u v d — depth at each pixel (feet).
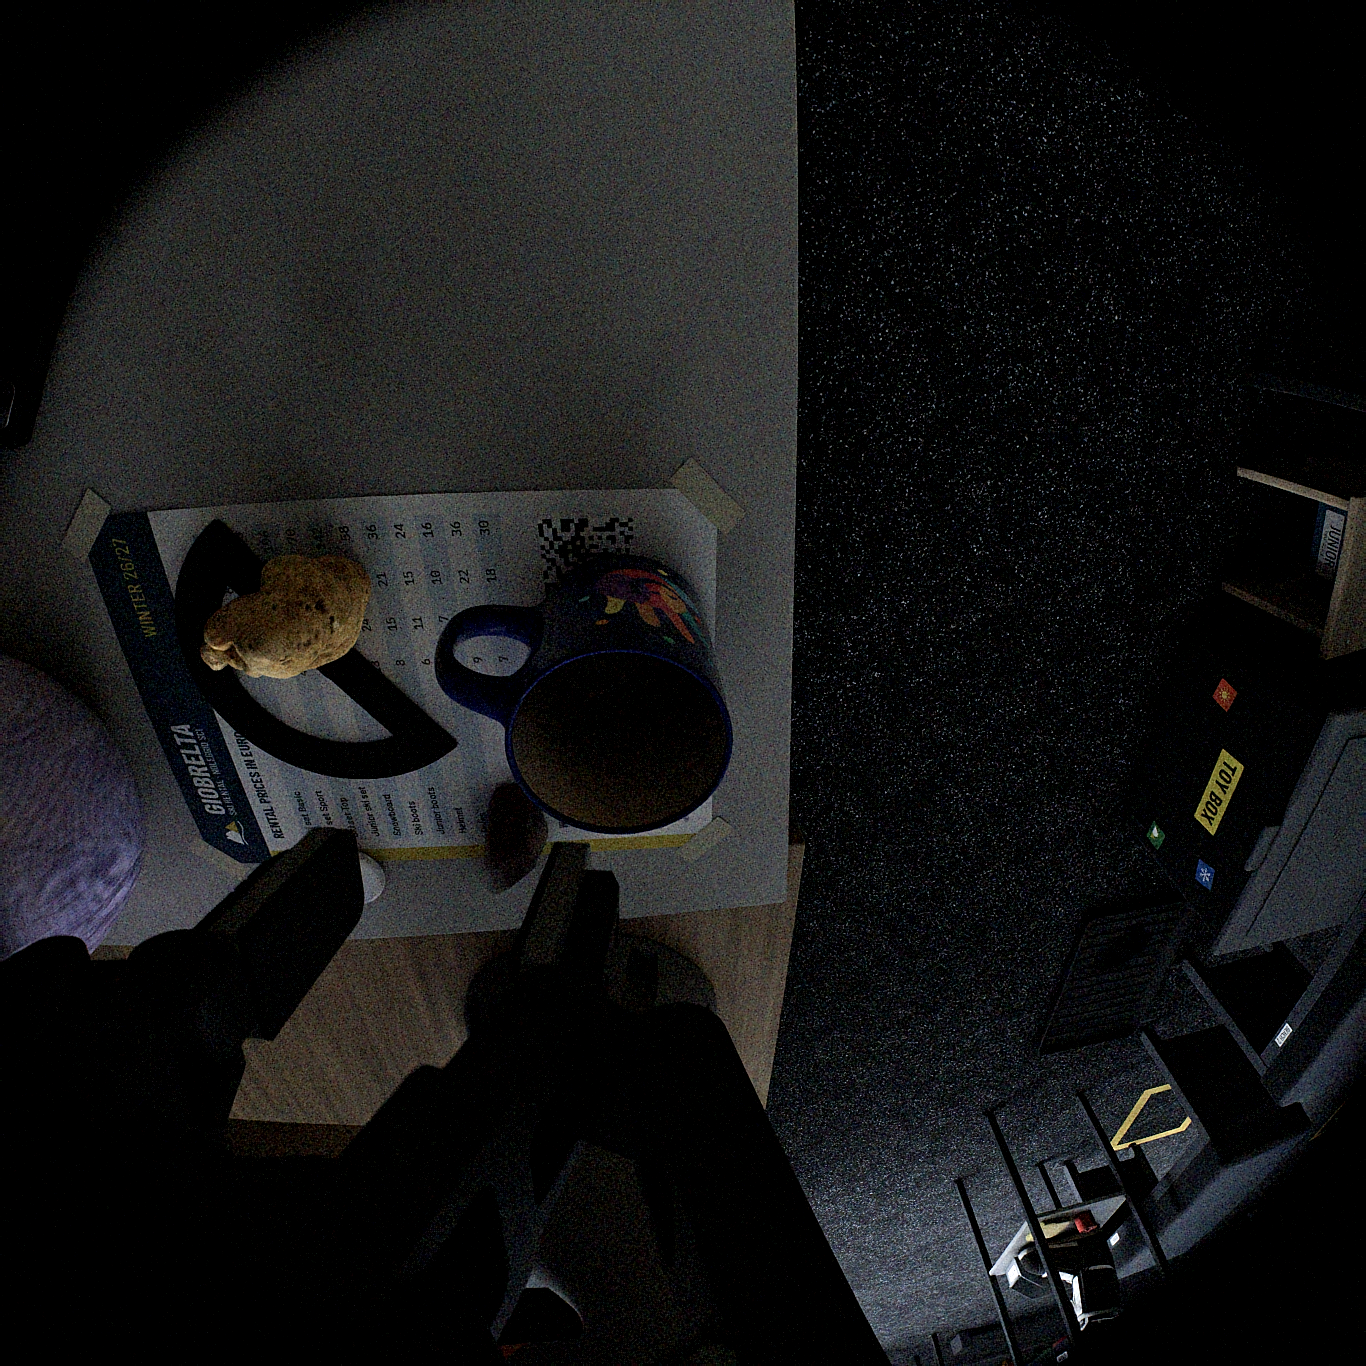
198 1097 0.279
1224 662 3.706
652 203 0.788
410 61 0.678
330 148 0.715
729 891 1.364
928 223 2.863
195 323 0.789
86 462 0.850
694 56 0.710
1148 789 4.440
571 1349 1.167
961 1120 6.828
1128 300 3.078
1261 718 3.436
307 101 0.682
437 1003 1.990
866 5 2.400
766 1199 0.205
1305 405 3.394
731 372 0.895
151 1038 0.230
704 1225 0.195
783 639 1.098
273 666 0.812
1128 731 4.399
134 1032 0.221
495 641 1.050
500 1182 0.217
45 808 0.798
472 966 1.920
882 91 2.584
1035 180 2.792
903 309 3.039
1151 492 3.585
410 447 0.901
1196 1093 5.655
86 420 0.823
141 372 0.806
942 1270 9.547
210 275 0.764
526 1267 0.245
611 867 1.302
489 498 0.944
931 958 5.341
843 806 4.461
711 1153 0.221
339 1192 0.178
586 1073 0.271
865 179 2.757
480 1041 0.262
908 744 4.263
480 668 1.070
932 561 3.672
